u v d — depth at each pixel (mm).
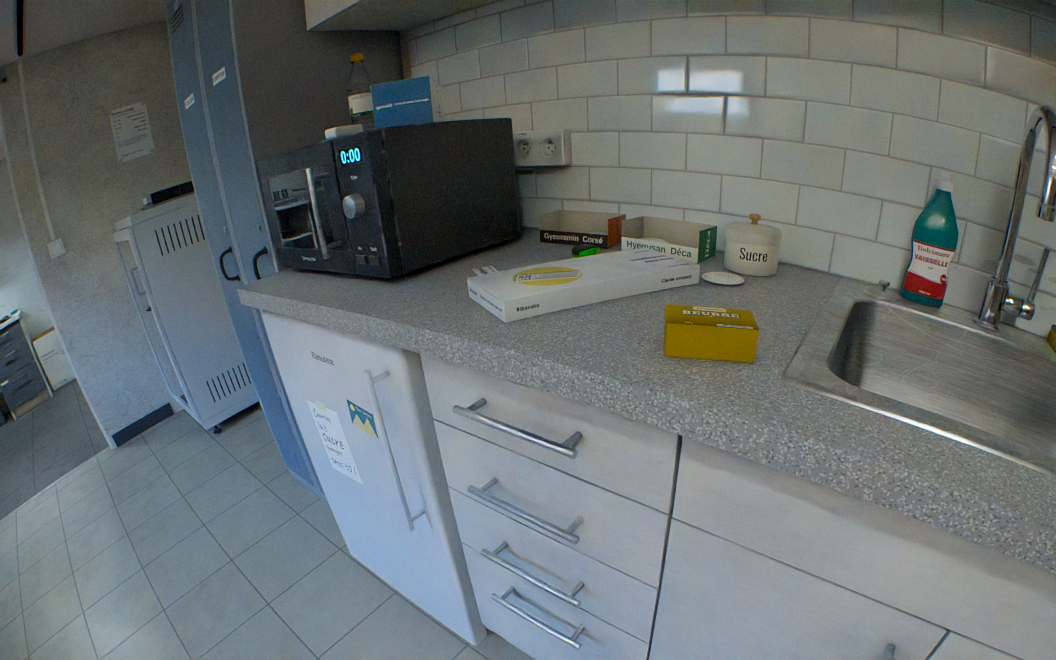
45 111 1215
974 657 408
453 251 892
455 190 839
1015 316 621
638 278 681
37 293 2883
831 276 795
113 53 1350
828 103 645
